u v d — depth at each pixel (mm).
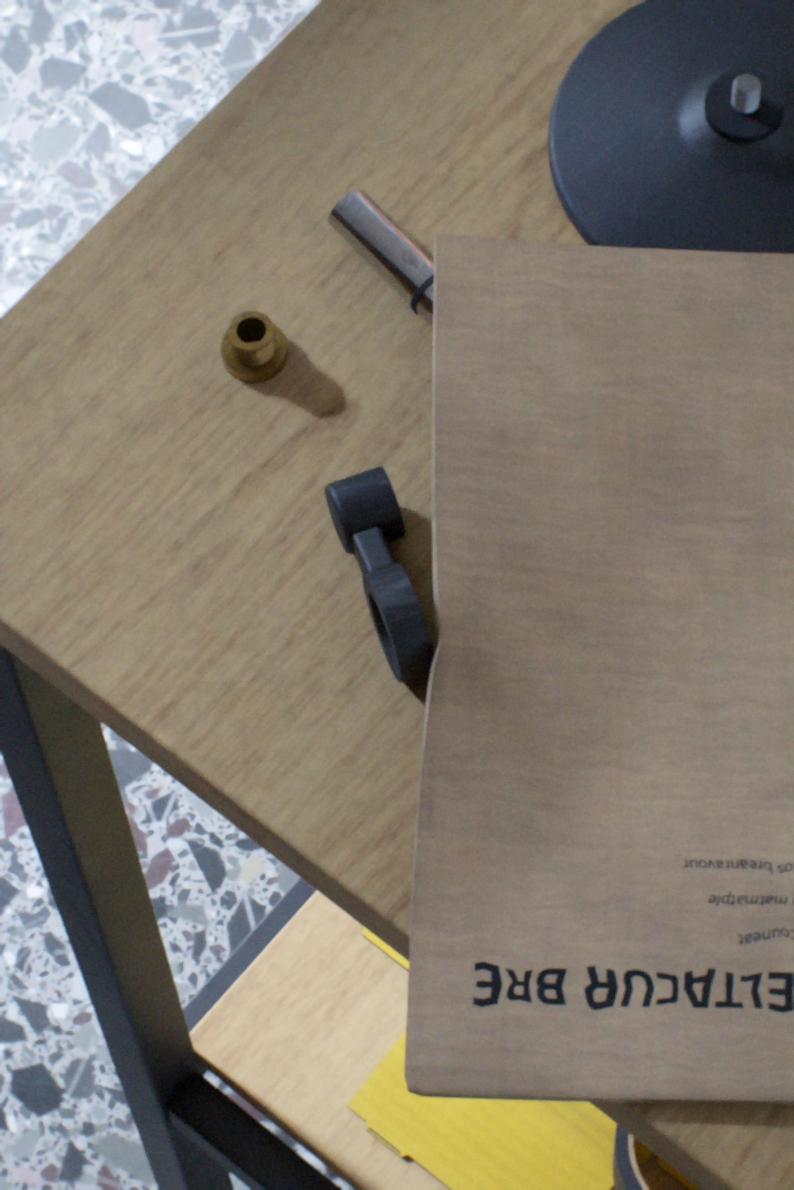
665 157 1146
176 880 1976
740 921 1037
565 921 1038
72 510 1114
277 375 1134
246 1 2257
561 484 1089
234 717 1079
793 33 1171
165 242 1160
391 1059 1606
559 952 1034
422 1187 1581
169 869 1979
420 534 1106
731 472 1101
